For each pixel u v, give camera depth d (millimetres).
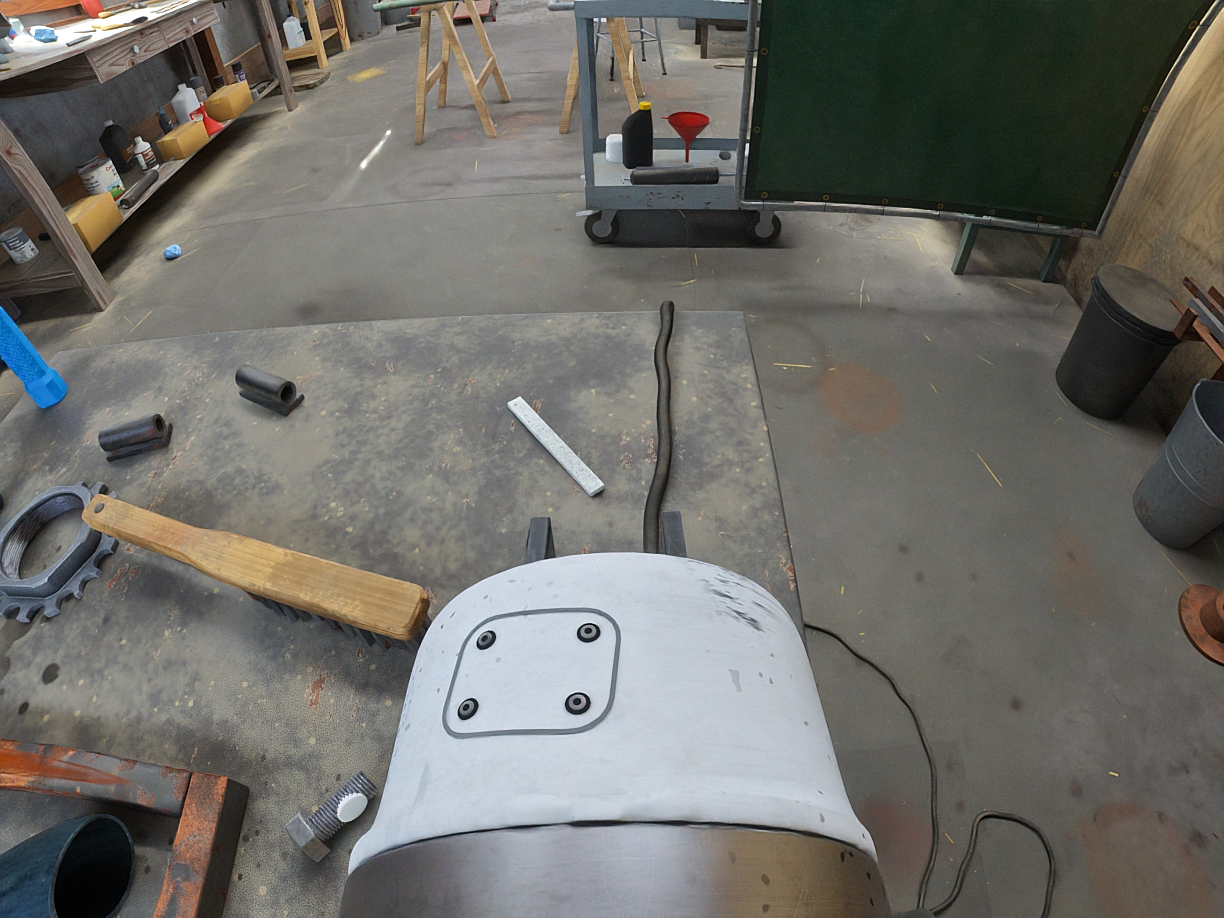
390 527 418
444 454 459
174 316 2050
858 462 1538
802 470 1525
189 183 2887
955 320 1912
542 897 53
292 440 472
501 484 440
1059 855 923
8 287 1987
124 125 2798
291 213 2500
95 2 2359
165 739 317
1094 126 1477
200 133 2643
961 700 1140
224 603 379
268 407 493
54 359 564
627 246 2187
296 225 2421
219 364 537
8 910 216
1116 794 979
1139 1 1211
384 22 5179
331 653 359
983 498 1456
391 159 2797
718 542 406
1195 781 975
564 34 4291
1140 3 1214
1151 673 1129
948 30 1332
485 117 2816
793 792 76
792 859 59
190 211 2640
